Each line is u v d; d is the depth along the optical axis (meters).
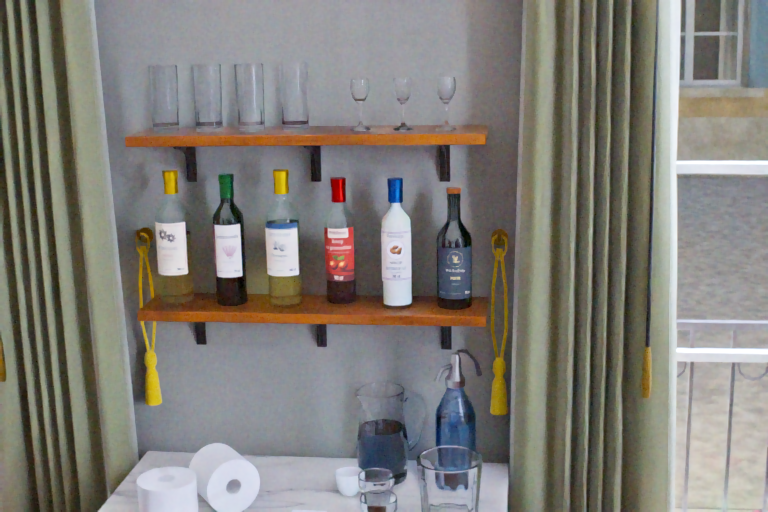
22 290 2.651
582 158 2.435
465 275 2.533
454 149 2.590
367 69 2.576
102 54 2.652
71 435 2.743
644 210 2.404
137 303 2.778
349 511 2.470
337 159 2.632
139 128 2.679
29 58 2.510
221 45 2.609
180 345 2.787
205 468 2.459
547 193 2.439
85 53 2.509
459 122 2.575
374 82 2.581
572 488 2.626
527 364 2.507
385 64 2.568
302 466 2.713
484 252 2.633
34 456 2.748
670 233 2.435
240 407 2.802
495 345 2.648
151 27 2.622
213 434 2.828
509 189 2.593
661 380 2.496
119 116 2.679
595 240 2.486
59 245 2.595
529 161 2.415
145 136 2.505
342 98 2.599
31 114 2.533
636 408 2.522
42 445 2.750
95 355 2.648
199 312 2.579
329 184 2.647
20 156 2.560
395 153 2.610
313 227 2.675
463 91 2.558
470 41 2.531
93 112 2.545
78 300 2.668
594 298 2.515
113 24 2.632
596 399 2.536
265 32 2.589
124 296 2.779
